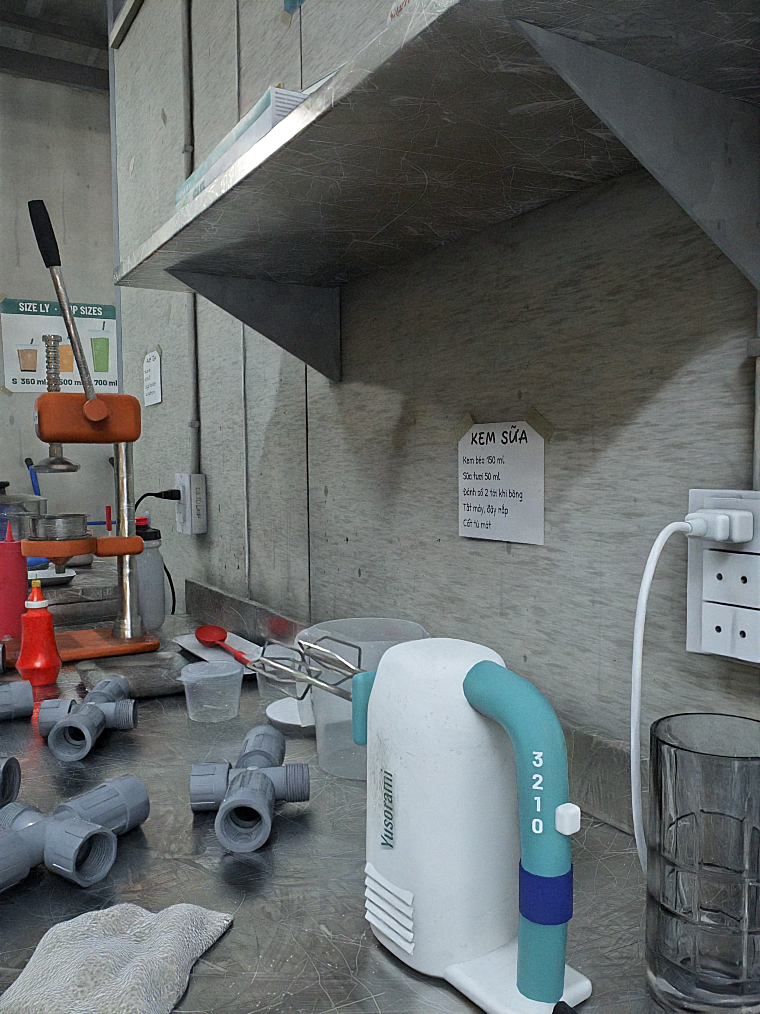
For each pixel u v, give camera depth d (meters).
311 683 0.588
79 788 0.749
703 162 0.511
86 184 3.598
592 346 0.709
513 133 0.579
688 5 0.415
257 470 1.372
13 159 3.438
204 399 1.587
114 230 2.146
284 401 1.266
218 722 0.937
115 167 2.110
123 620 1.327
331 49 1.088
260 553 1.377
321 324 1.094
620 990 0.456
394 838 0.478
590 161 0.635
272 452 1.315
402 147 0.604
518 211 0.764
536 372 0.772
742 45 0.456
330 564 1.156
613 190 0.680
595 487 0.713
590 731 0.687
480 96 0.519
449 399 0.893
